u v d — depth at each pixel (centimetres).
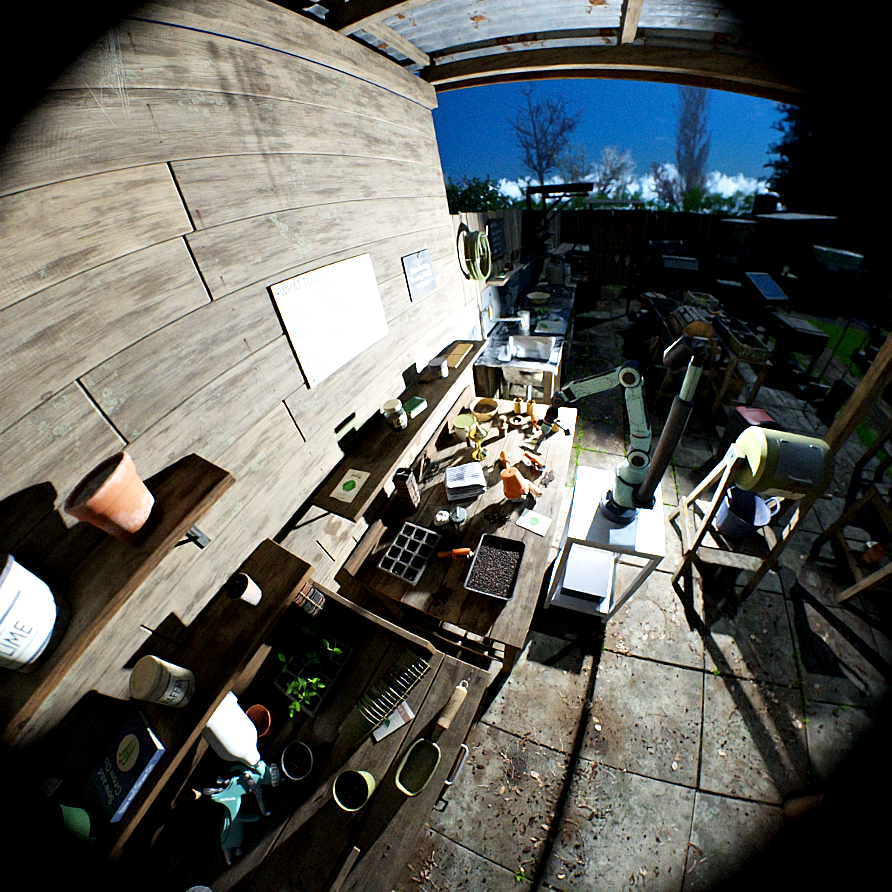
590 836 67.6
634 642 126.7
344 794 44.9
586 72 68.1
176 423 49.3
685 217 535.1
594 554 148.6
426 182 107.7
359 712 58.3
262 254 57.7
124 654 39.4
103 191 26.9
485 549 105.1
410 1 37.1
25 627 18.6
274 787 49.4
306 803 46.8
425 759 53.8
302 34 39.0
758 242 411.1
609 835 65.8
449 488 127.0
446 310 146.6
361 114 67.7
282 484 77.3
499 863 66.9
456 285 152.0
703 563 144.9
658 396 264.7
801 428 193.9
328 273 76.3
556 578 124.8
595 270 447.6
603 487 113.3
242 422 63.5
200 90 31.9
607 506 101.3
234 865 33.6
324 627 86.0
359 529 112.5
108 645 36.8
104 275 31.6
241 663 47.8
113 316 34.8
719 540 124.3
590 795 80.2
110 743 32.5
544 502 120.0
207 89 32.7
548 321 253.0
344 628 85.6
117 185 28.3
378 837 40.7
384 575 108.7
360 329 93.5
